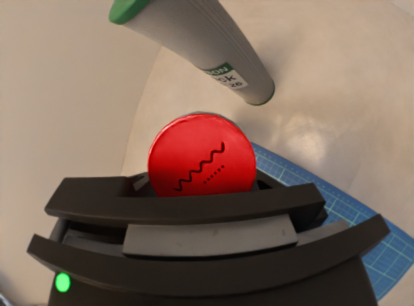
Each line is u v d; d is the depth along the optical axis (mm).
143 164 444
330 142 212
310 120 228
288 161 246
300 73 231
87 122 356
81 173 395
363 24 146
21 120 201
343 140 200
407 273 86
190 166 65
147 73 431
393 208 143
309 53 218
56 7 142
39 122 244
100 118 382
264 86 217
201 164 65
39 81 206
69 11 173
